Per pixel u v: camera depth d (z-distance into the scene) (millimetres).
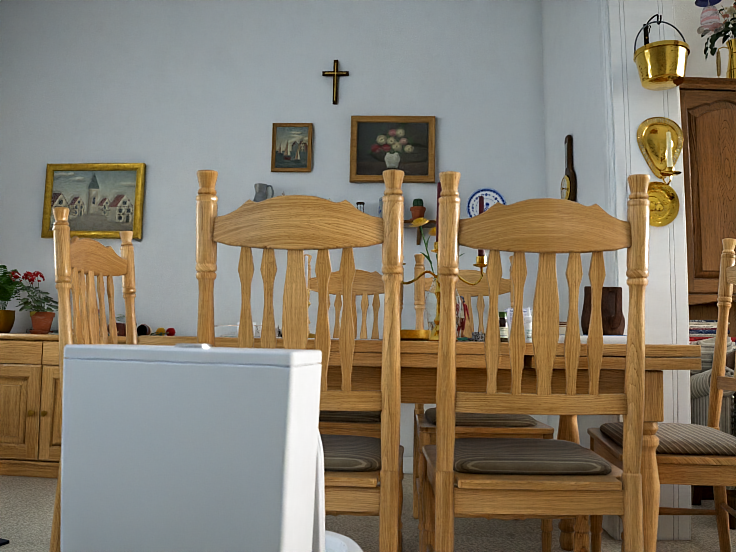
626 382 1359
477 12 3738
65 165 3704
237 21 3794
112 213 3673
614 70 2492
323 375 1356
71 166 3705
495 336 1350
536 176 3625
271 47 3768
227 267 3644
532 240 1323
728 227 3155
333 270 3618
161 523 745
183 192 3700
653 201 2427
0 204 3741
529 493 1361
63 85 3800
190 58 3782
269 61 3759
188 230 3676
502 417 2224
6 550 2048
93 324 2002
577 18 2972
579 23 2939
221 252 3654
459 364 1516
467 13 3740
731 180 3179
